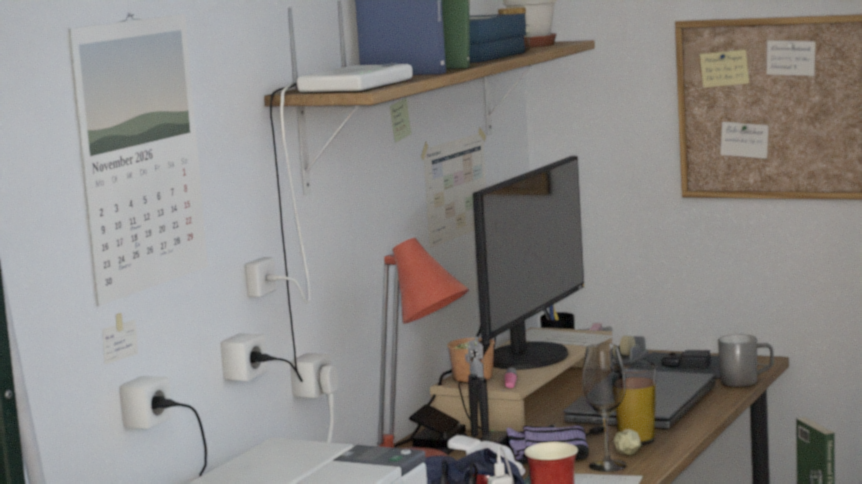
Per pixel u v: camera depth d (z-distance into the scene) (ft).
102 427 8.576
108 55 8.525
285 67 10.061
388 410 11.318
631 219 13.030
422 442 10.854
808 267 12.482
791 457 12.820
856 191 12.178
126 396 8.679
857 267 12.320
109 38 8.529
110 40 8.537
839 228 12.324
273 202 9.977
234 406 9.654
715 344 12.919
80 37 8.325
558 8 12.968
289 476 8.885
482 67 10.812
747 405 11.648
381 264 11.184
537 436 10.821
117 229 8.624
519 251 11.522
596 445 10.794
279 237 10.045
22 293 8.009
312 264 10.392
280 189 10.043
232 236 9.597
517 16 11.611
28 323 8.052
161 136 8.943
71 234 8.323
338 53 10.617
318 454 9.230
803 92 12.213
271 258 9.820
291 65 10.121
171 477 9.120
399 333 11.433
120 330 8.685
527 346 12.128
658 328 13.102
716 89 12.496
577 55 12.972
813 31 12.098
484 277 11.079
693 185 12.715
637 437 10.556
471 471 9.497
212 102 9.388
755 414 12.571
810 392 12.657
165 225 8.993
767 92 12.330
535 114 13.220
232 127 9.571
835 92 12.111
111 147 8.564
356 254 10.881
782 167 12.387
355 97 9.575
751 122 12.426
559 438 10.768
